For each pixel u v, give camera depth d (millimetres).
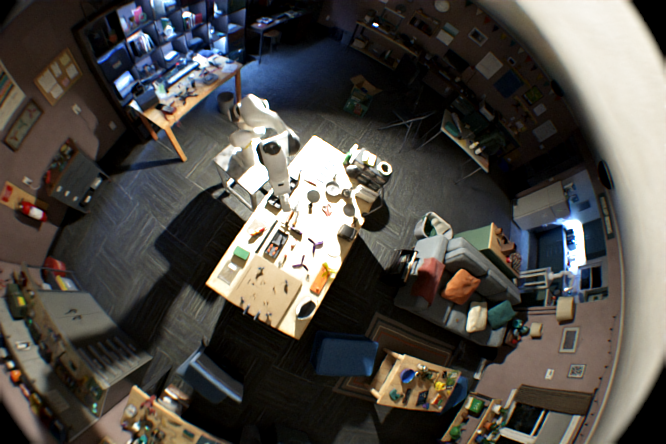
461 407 1809
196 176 2165
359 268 2349
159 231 1871
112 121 1619
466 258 1830
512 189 3977
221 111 2432
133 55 1144
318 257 1402
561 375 920
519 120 3153
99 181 1651
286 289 1267
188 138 2265
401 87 3411
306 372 1836
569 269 2716
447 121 2576
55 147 926
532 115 2822
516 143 3304
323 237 1453
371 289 2308
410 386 1601
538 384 1165
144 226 1828
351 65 3545
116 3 544
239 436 1341
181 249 1896
